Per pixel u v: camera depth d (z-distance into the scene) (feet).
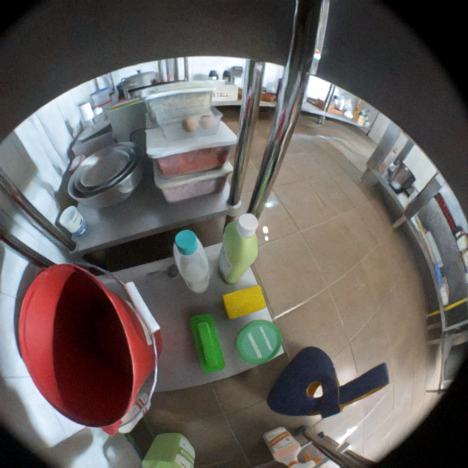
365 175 2.947
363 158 4.114
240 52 0.340
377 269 1.929
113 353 1.080
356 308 1.639
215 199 1.776
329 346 1.419
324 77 0.347
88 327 1.066
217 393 1.226
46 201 1.247
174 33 0.241
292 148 3.670
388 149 1.938
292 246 2.209
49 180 1.311
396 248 2.129
